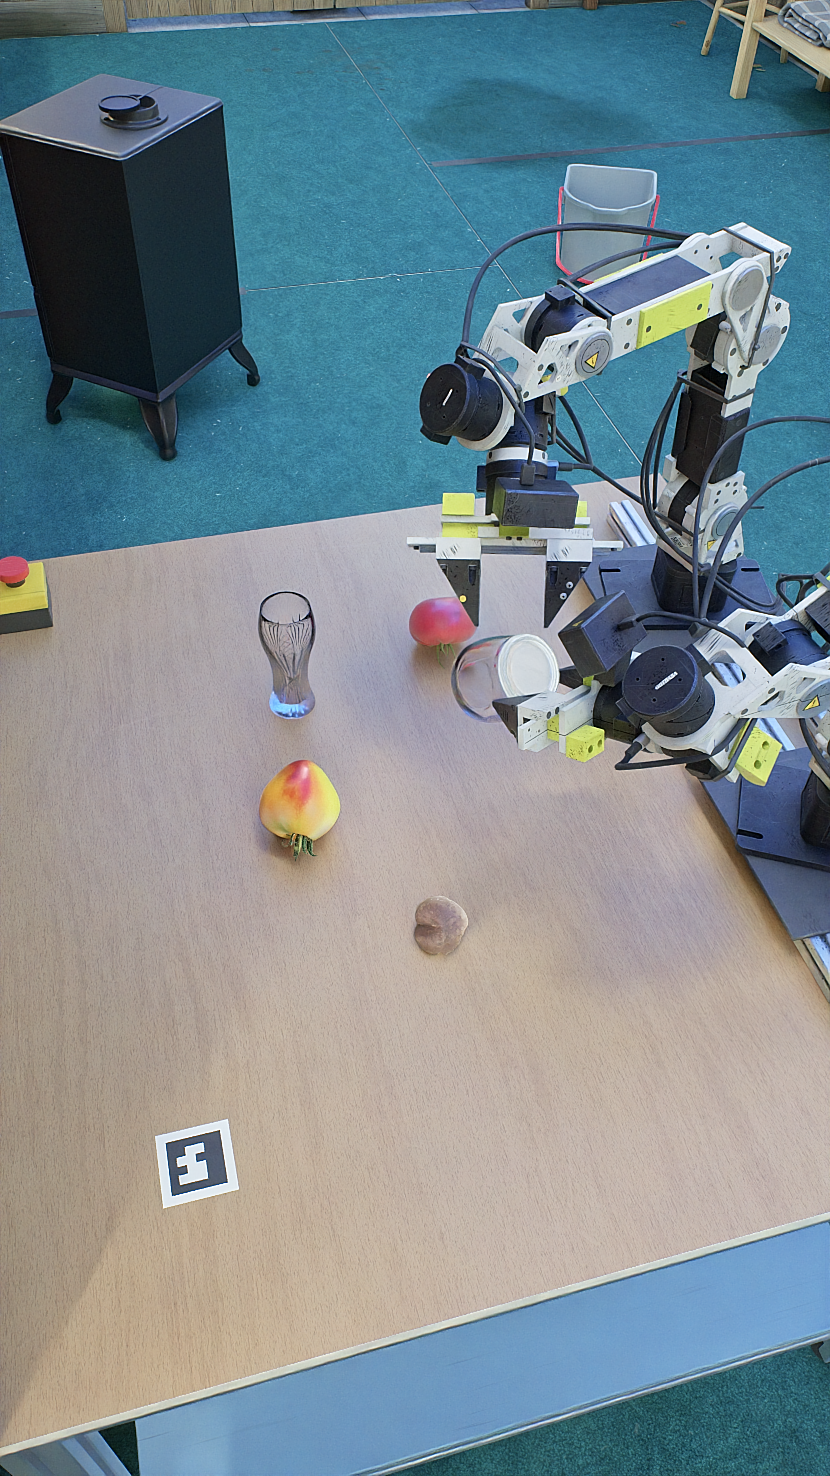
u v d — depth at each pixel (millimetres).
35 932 1131
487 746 1316
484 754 1307
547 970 1113
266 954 1119
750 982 1109
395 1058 1046
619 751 1315
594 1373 1350
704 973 1115
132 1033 1058
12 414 3185
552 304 1022
